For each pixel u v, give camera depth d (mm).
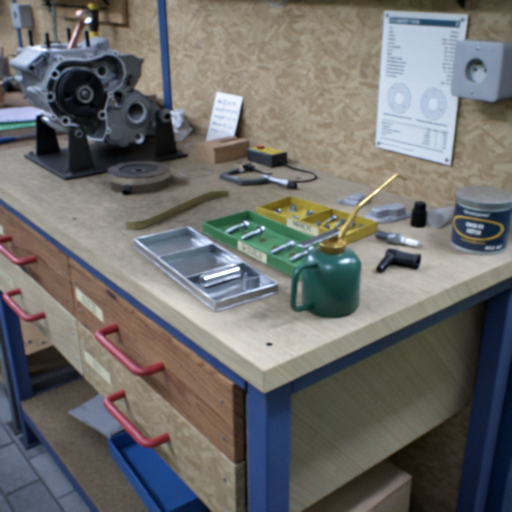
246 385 794
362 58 1275
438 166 1197
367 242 1058
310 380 808
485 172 1122
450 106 1136
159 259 964
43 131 1547
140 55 1959
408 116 1214
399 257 961
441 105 1150
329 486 1029
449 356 1137
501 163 1093
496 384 1142
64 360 2024
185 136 1755
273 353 750
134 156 1539
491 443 1209
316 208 1180
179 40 1770
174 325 868
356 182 1362
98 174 1430
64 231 1116
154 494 1495
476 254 1008
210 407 890
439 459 1391
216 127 1679
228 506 926
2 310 1714
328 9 1312
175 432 1008
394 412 1081
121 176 1292
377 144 1291
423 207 1104
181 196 1284
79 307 1216
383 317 829
